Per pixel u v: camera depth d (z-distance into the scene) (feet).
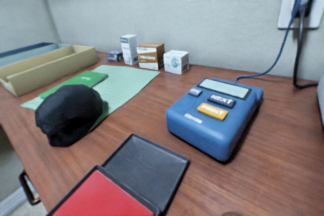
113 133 0.935
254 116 0.899
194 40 1.602
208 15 1.427
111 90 1.415
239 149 0.729
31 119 1.187
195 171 0.667
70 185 0.689
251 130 0.815
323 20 1.003
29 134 1.034
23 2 3.095
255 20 1.224
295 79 0.963
